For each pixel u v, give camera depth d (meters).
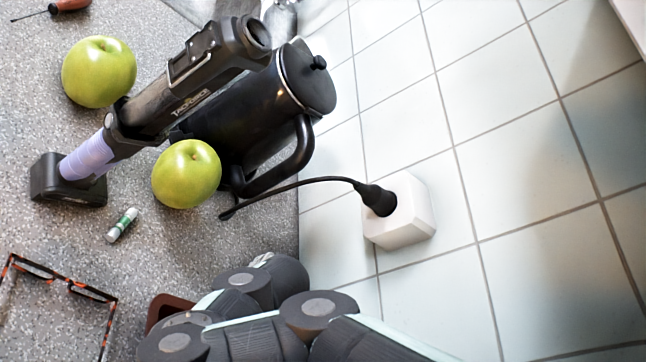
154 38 0.891
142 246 0.688
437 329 0.652
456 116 0.788
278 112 0.719
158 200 0.739
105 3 0.848
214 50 0.426
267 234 0.864
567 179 0.620
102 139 0.545
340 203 0.878
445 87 0.831
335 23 1.154
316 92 0.726
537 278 0.592
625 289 0.520
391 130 0.872
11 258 0.543
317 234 0.883
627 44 0.641
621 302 0.517
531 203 0.640
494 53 0.793
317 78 0.744
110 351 0.596
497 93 0.754
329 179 0.701
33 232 0.597
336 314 0.149
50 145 0.662
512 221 0.647
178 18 0.963
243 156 0.777
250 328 0.147
